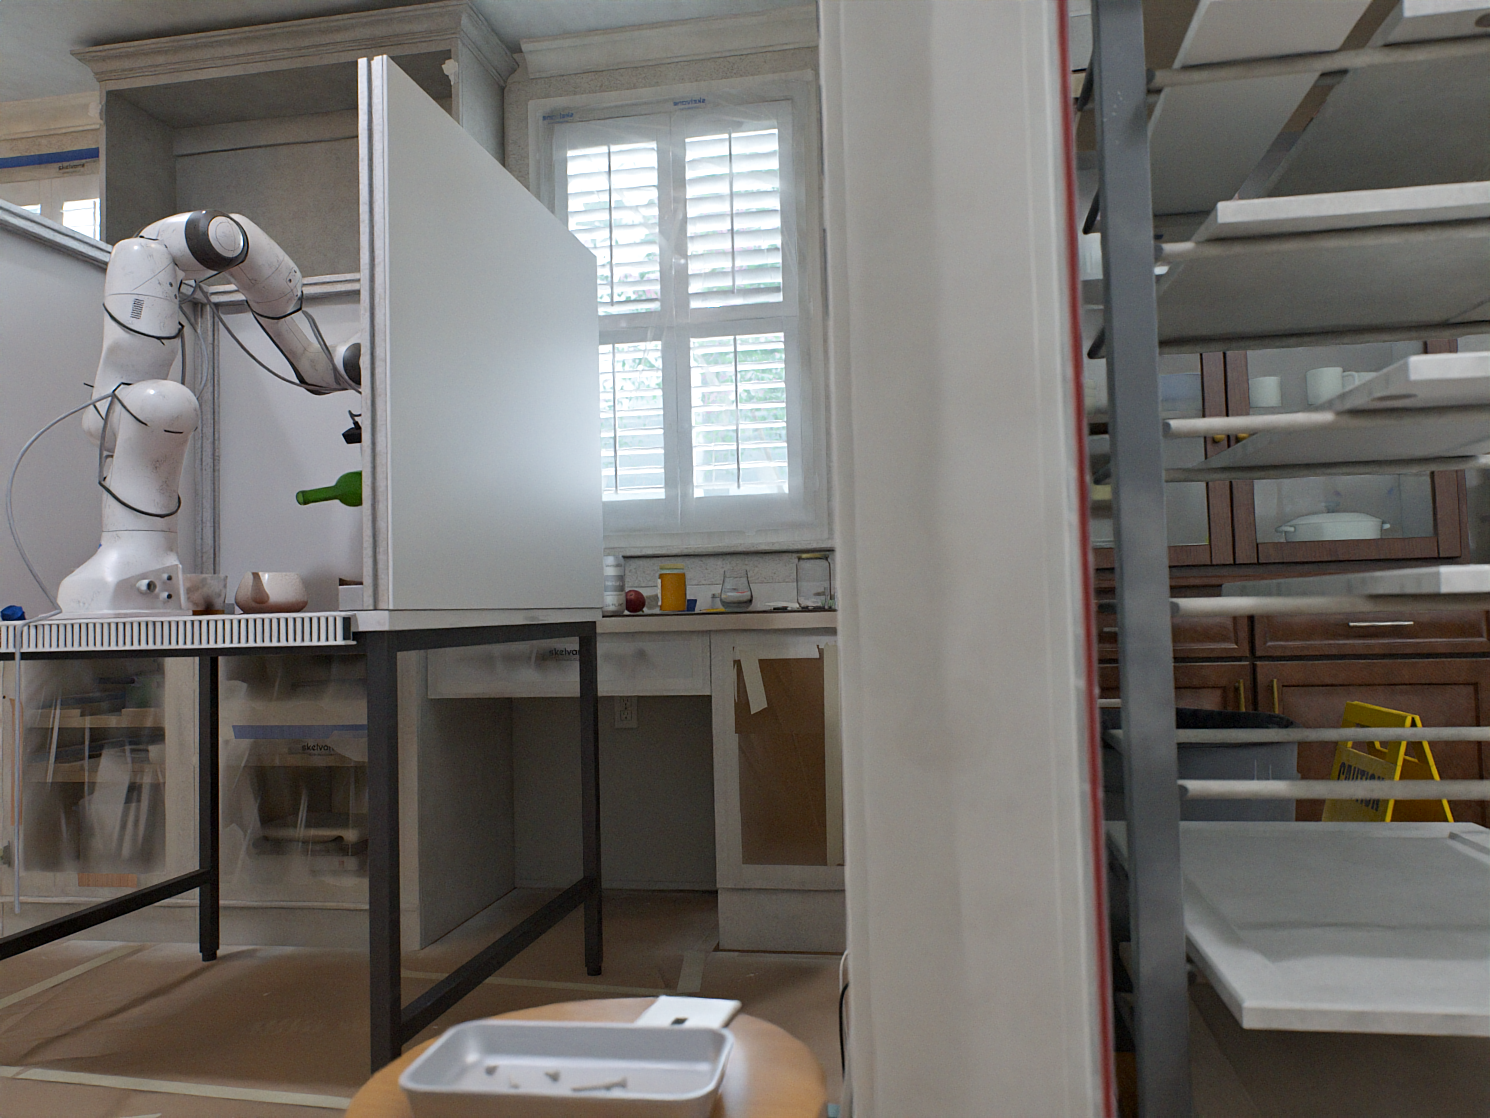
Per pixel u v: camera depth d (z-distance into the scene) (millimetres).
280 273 2038
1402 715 1854
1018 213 745
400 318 1607
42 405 2215
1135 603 963
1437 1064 1114
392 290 1586
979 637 737
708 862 3123
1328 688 2446
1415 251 1078
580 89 3303
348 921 2677
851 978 748
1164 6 1226
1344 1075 1094
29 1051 2068
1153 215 1420
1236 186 1327
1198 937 1010
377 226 1585
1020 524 735
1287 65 1005
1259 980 893
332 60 3109
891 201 760
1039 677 729
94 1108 1818
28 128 3630
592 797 2425
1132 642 962
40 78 3430
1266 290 1202
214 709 2629
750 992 2281
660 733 3163
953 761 736
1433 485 2524
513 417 2007
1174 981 944
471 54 3127
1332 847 1363
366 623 1562
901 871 739
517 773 3232
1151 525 964
